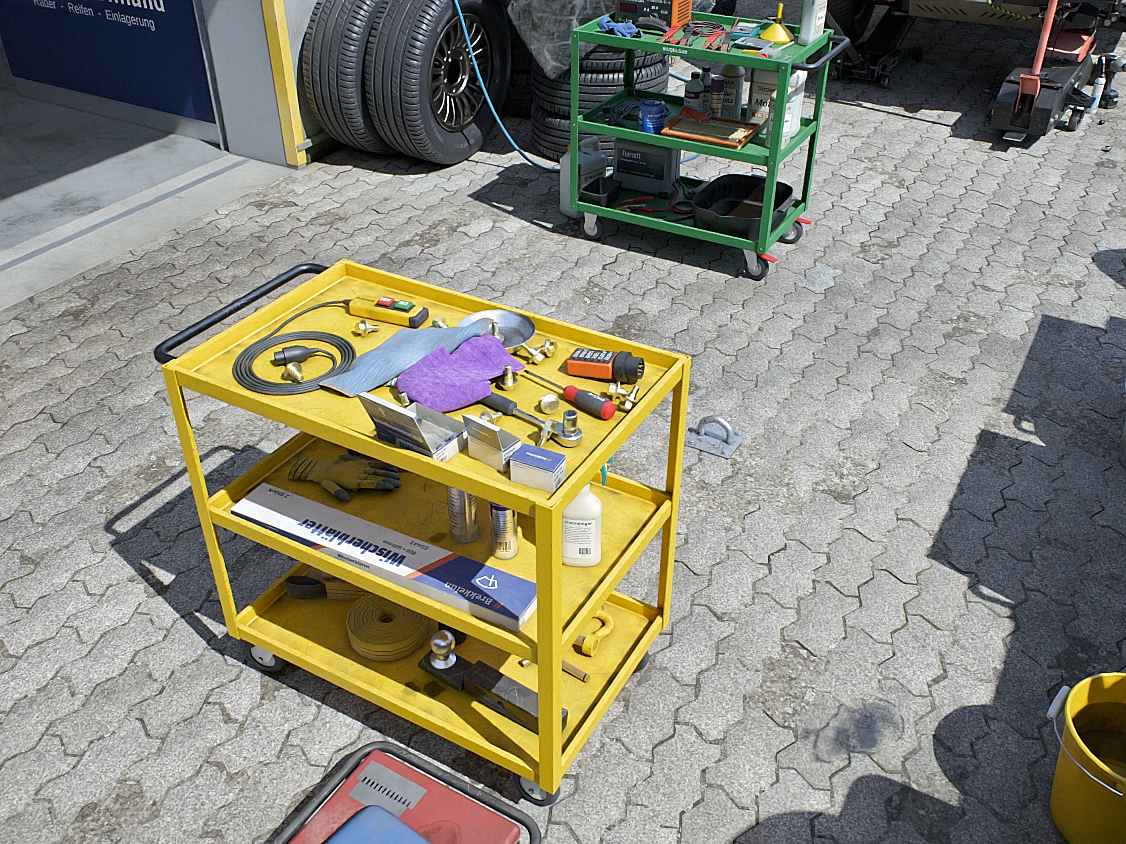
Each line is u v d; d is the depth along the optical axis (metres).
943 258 4.042
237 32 4.536
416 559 1.927
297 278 3.895
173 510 2.795
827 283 3.870
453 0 4.365
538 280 3.887
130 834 2.007
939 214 4.380
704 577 2.586
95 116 5.342
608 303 3.743
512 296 3.784
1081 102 5.093
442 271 3.944
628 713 2.244
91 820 2.034
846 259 4.034
